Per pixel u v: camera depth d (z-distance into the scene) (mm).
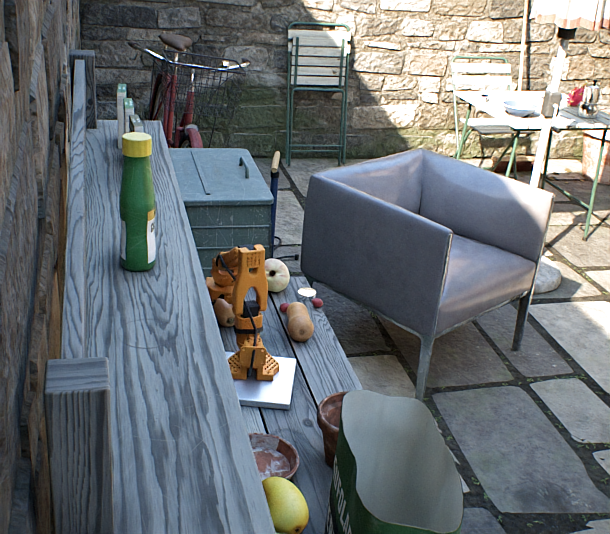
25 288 746
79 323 758
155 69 5254
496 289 3222
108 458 683
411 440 1087
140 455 826
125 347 1004
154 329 1048
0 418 555
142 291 1136
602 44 5881
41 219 1076
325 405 1478
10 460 604
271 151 5673
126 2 5035
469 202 3401
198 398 921
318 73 5410
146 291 1137
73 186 1065
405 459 1108
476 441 2976
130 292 1131
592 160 5709
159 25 5128
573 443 3012
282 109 5553
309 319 1840
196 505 768
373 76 5590
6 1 726
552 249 4626
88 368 676
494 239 3391
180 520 749
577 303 4041
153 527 738
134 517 748
